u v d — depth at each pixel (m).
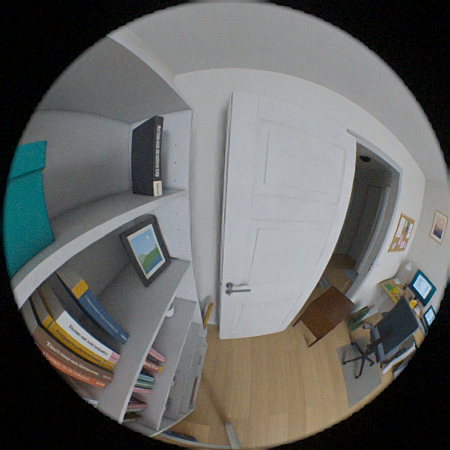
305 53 0.181
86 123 0.155
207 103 0.561
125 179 0.414
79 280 0.116
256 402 0.442
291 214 0.633
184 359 0.516
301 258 0.767
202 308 1.236
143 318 0.271
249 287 0.819
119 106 0.194
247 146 0.494
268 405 0.385
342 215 0.669
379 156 0.491
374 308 0.978
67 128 0.098
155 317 0.286
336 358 0.683
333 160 0.534
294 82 0.435
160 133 0.257
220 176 0.731
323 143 0.502
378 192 1.788
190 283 0.615
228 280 0.770
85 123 0.151
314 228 0.695
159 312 0.305
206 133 0.639
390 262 0.830
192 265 0.565
